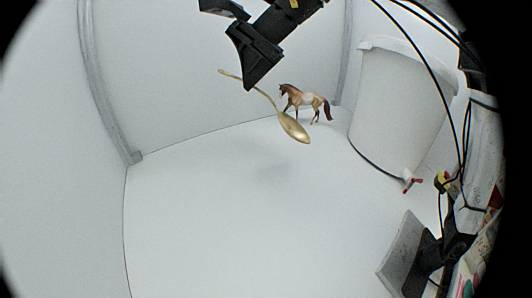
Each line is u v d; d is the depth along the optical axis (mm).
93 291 81
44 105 67
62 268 54
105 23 141
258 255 220
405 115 212
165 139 442
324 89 645
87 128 199
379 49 197
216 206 294
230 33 181
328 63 548
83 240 115
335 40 470
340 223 247
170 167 383
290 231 248
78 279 69
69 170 128
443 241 70
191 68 349
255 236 246
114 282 132
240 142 455
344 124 557
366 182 316
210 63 364
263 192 316
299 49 447
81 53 139
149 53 265
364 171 345
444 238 68
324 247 217
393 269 137
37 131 59
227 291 177
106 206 214
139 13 176
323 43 463
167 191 323
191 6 226
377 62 225
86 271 91
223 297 170
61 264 56
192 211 285
